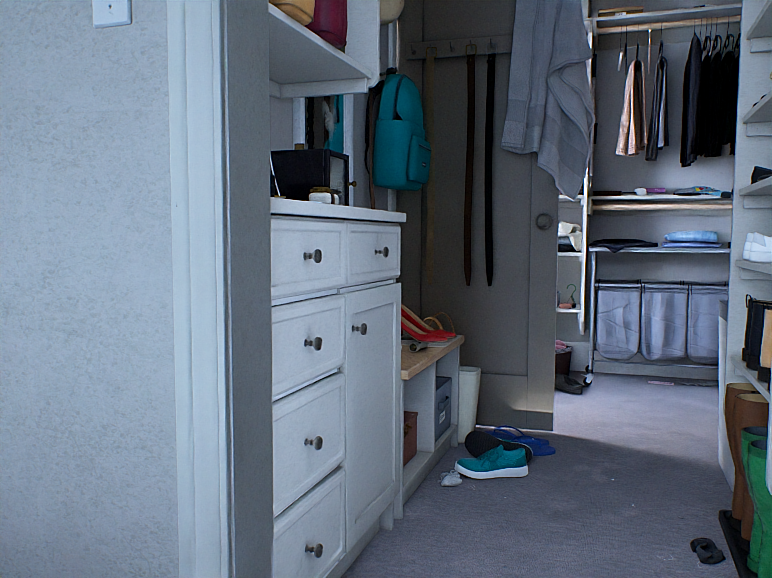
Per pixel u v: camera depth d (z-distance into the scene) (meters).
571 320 4.280
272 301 1.219
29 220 1.069
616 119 4.101
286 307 1.241
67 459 1.081
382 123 2.557
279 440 1.230
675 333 3.692
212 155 0.939
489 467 2.354
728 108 3.540
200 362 0.968
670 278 4.071
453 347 2.499
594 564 1.739
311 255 1.297
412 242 2.984
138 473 1.037
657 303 3.706
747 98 1.950
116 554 1.063
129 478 1.043
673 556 1.785
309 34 1.470
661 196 3.801
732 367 2.017
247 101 0.985
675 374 4.090
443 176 2.933
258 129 1.018
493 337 2.928
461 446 2.716
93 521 1.074
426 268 2.931
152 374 1.014
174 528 1.023
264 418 1.063
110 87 0.999
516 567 1.721
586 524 1.982
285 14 1.364
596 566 1.728
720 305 2.470
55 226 1.053
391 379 1.849
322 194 1.552
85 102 1.016
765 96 1.652
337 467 1.531
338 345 1.479
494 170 2.871
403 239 2.994
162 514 1.028
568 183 2.813
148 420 1.023
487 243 2.863
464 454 2.616
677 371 4.085
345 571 1.696
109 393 1.043
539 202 2.819
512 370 2.917
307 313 1.315
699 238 3.676
